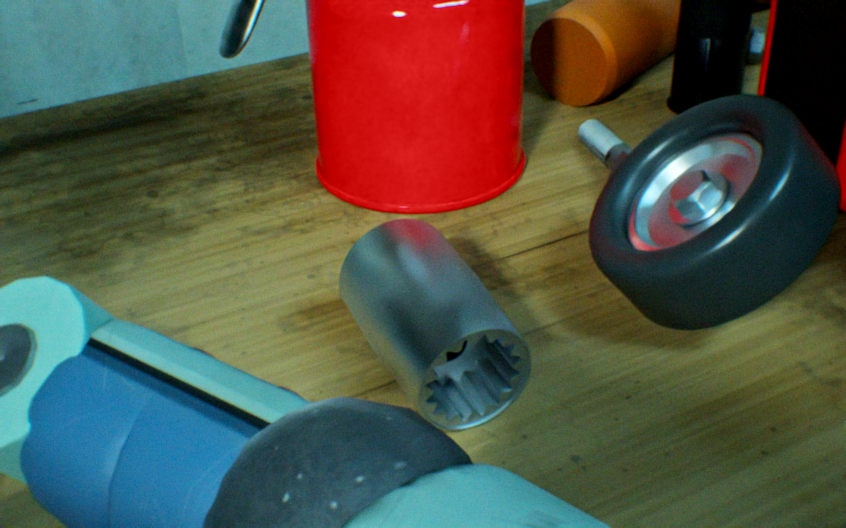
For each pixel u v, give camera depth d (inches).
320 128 12.79
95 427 2.66
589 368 9.83
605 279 11.14
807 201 9.19
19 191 13.35
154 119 15.19
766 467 8.61
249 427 2.52
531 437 9.02
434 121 11.89
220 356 10.17
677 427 9.07
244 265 11.62
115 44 16.81
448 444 2.49
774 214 9.02
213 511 2.39
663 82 15.79
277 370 9.95
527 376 9.09
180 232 12.30
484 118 12.14
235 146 14.31
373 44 11.48
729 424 9.09
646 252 9.68
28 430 2.79
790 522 8.09
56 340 2.91
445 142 12.06
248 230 12.29
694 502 8.30
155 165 13.87
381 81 11.68
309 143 14.32
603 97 14.79
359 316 9.60
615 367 9.83
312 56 12.37
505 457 8.82
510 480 2.29
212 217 12.59
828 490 8.37
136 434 2.60
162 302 11.02
